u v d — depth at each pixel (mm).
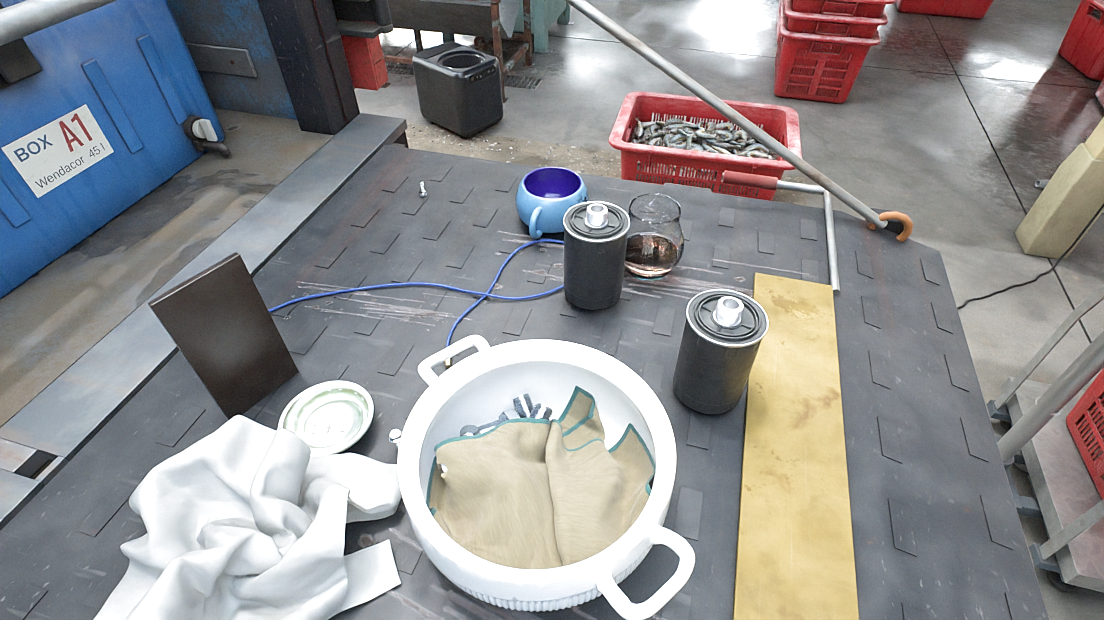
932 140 2556
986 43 3361
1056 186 1878
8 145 749
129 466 596
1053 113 2731
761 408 634
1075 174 1799
